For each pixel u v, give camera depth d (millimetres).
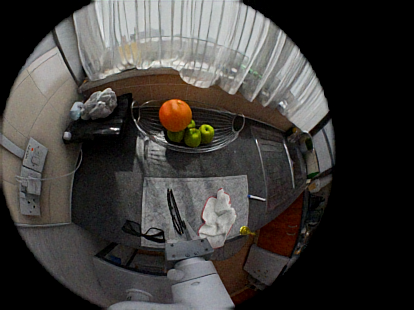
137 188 286
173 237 153
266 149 344
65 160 252
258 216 218
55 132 191
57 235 100
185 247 113
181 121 225
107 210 252
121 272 136
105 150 339
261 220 207
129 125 383
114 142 352
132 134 364
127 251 510
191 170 308
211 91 324
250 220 219
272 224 479
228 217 193
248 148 338
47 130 150
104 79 246
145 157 327
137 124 270
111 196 273
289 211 301
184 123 233
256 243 587
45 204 110
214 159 321
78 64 176
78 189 272
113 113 272
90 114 235
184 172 306
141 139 355
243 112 391
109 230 222
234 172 300
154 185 287
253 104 321
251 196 247
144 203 265
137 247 204
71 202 245
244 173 296
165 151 335
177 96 371
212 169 307
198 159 322
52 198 153
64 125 233
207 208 252
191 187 283
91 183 286
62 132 228
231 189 273
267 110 316
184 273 57
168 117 222
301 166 264
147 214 251
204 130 288
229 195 265
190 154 330
